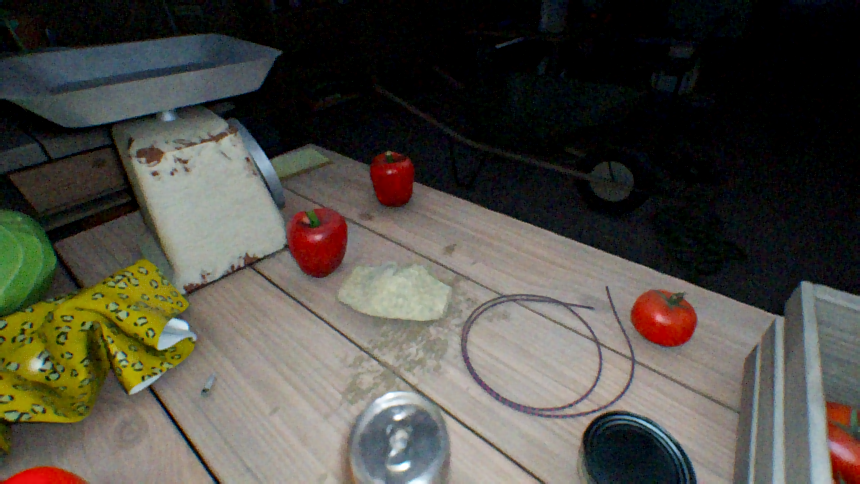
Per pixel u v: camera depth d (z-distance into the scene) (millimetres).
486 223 645
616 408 377
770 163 2507
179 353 438
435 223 649
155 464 344
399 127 3217
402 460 206
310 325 472
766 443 280
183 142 460
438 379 407
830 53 5125
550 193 2256
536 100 2299
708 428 359
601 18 2750
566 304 488
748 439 313
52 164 851
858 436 297
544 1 2275
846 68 4460
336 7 2935
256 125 2965
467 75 4614
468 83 4313
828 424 304
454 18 4636
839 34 6255
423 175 2485
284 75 2813
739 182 2310
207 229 512
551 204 2155
